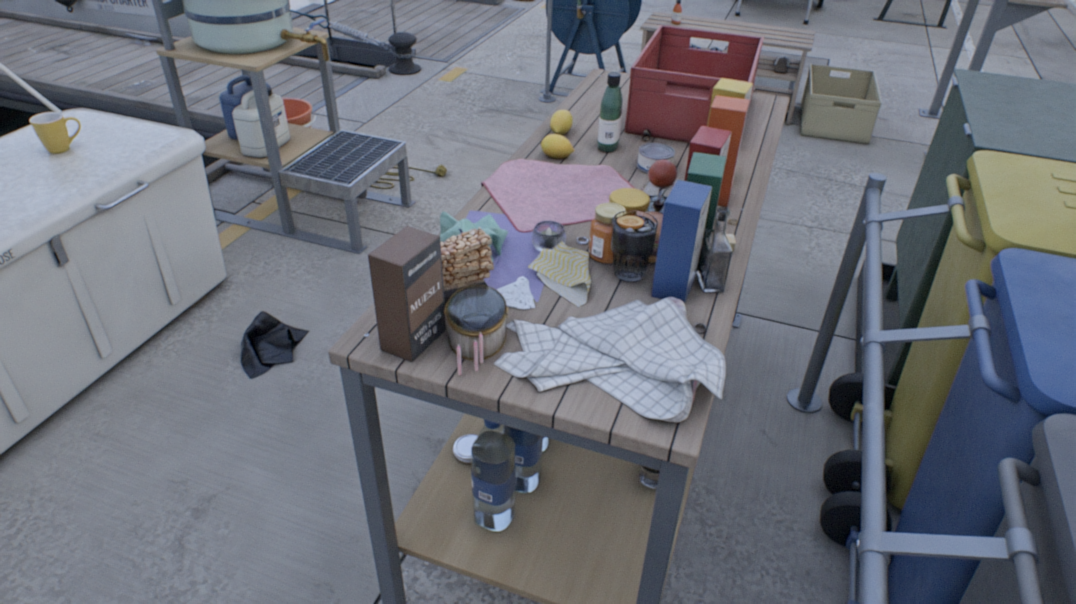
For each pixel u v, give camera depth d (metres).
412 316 1.153
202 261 2.620
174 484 2.021
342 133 3.210
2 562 1.816
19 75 4.361
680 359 1.209
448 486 1.713
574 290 1.369
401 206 3.304
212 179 3.444
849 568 1.861
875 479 1.105
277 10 2.746
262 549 1.863
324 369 2.415
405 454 2.129
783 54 5.195
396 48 4.628
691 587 1.807
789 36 4.071
